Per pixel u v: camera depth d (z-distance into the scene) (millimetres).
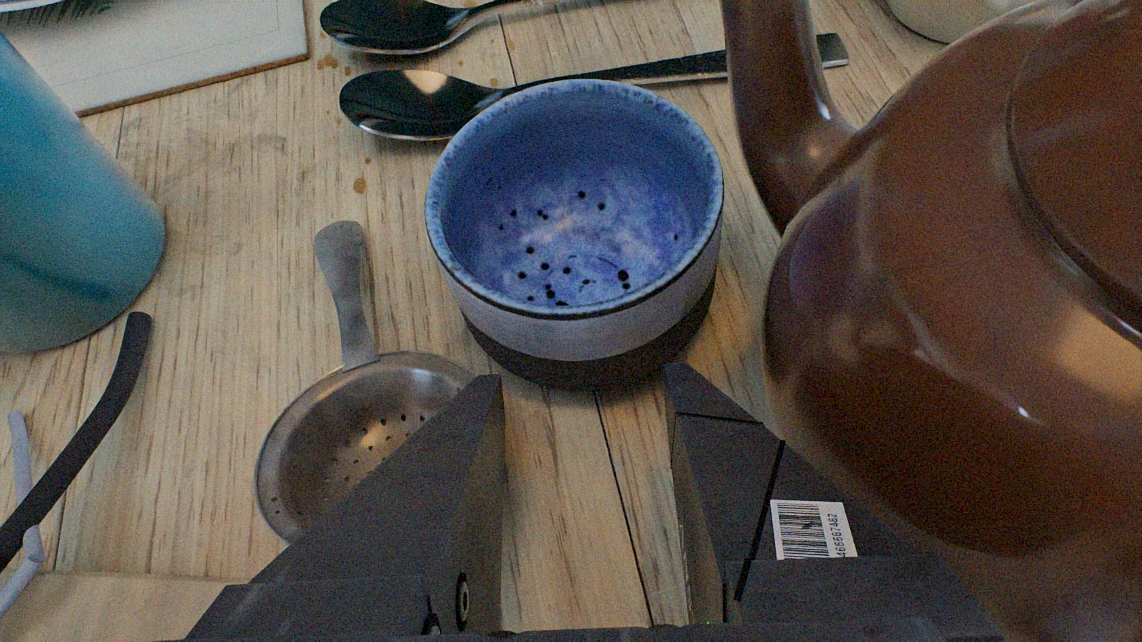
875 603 77
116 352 257
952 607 76
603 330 181
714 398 137
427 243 264
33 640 192
